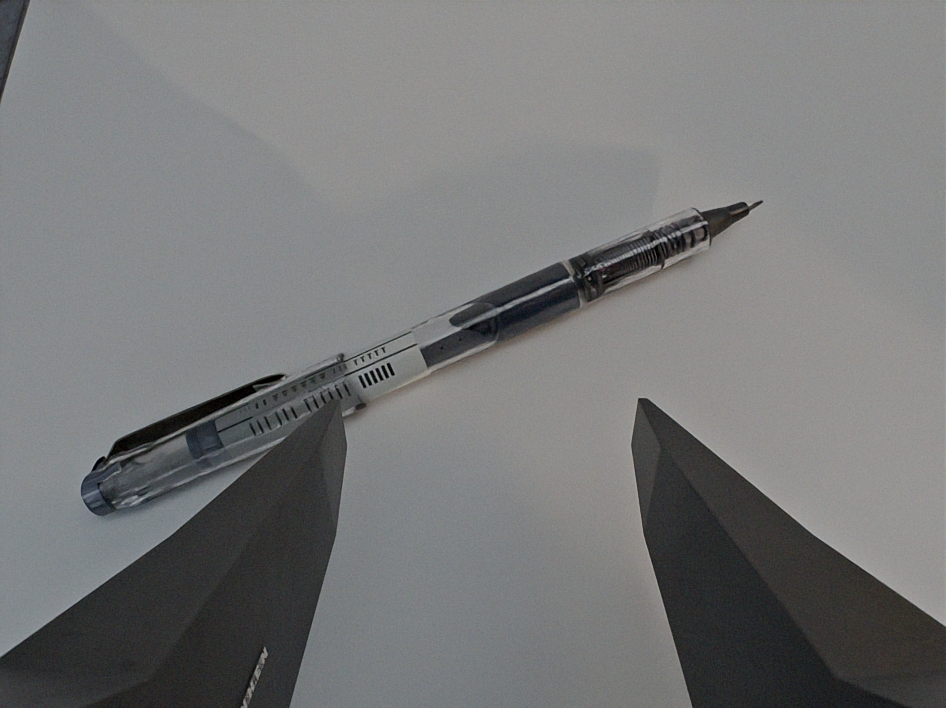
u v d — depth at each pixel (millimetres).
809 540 73
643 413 103
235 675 72
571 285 134
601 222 153
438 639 119
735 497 81
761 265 144
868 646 58
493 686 115
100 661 57
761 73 167
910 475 121
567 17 184
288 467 89
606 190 157
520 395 138
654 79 170
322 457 96
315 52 190
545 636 117
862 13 173
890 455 123
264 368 147
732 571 74
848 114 159
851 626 61
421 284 152
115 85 196
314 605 96
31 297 165
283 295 155
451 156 167
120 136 186
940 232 142
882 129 156
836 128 157
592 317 143
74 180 181
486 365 141
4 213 179
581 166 161
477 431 135
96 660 58
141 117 188
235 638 72
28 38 215
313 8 200
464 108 173
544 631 118
